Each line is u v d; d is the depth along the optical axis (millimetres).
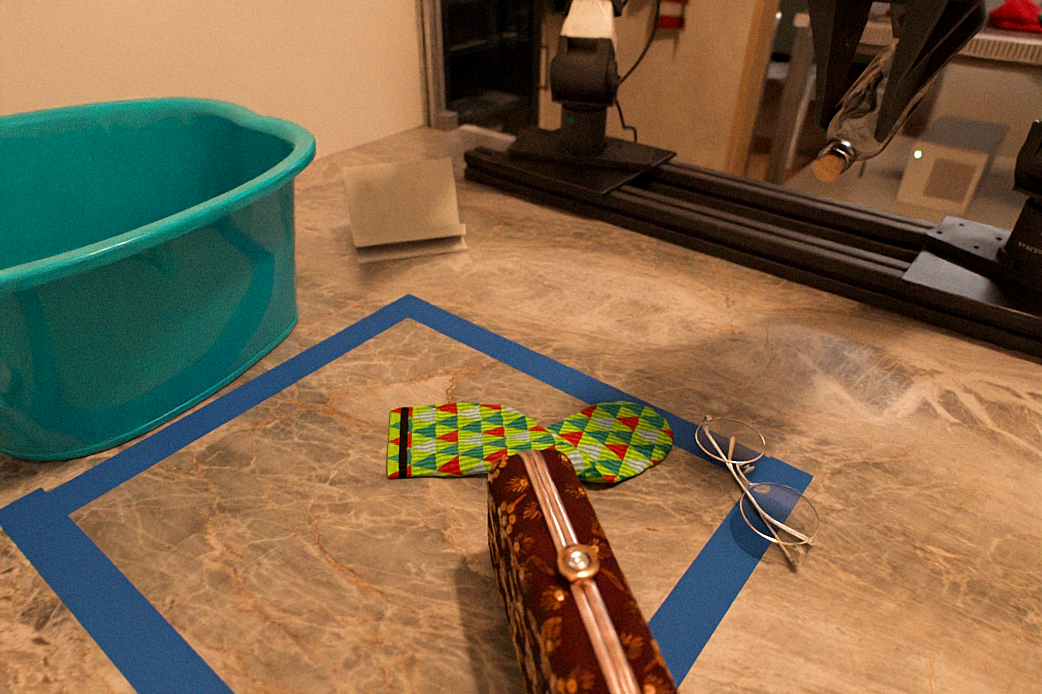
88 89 793
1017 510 485
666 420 560
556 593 316
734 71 1894
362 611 418
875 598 426
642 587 432
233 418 565
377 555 452
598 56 844
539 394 592
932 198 2303
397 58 1127
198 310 535
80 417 504
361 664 390
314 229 866
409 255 800
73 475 512
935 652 397
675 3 1895
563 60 855
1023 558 451
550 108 2339
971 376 615
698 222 798
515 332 672
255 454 530
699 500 492
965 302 642
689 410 575
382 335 667
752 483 506
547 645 302
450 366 626
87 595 426
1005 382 608
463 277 764
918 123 3083
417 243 825
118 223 733
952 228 740
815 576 439
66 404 492
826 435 550
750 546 458
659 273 772
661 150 978
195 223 473
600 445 531
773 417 568
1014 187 657
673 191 942
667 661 391
